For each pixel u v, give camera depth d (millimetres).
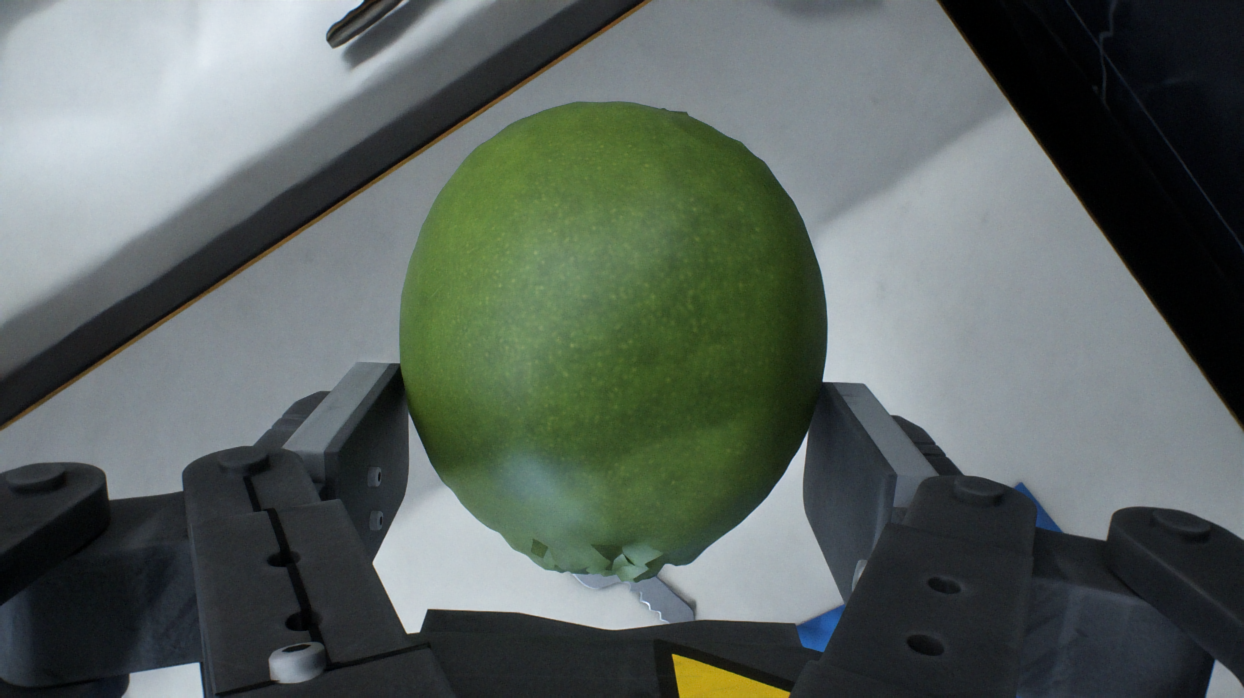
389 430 131
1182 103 264
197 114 335
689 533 120
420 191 281
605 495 114
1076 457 275
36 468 92
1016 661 62
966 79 281
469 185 124
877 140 281
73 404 279
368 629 63
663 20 284
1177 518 93
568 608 274
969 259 278
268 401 278
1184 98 262
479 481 119
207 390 279
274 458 100
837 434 127
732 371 113
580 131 123
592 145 120
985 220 279
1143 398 275
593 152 119
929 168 280
